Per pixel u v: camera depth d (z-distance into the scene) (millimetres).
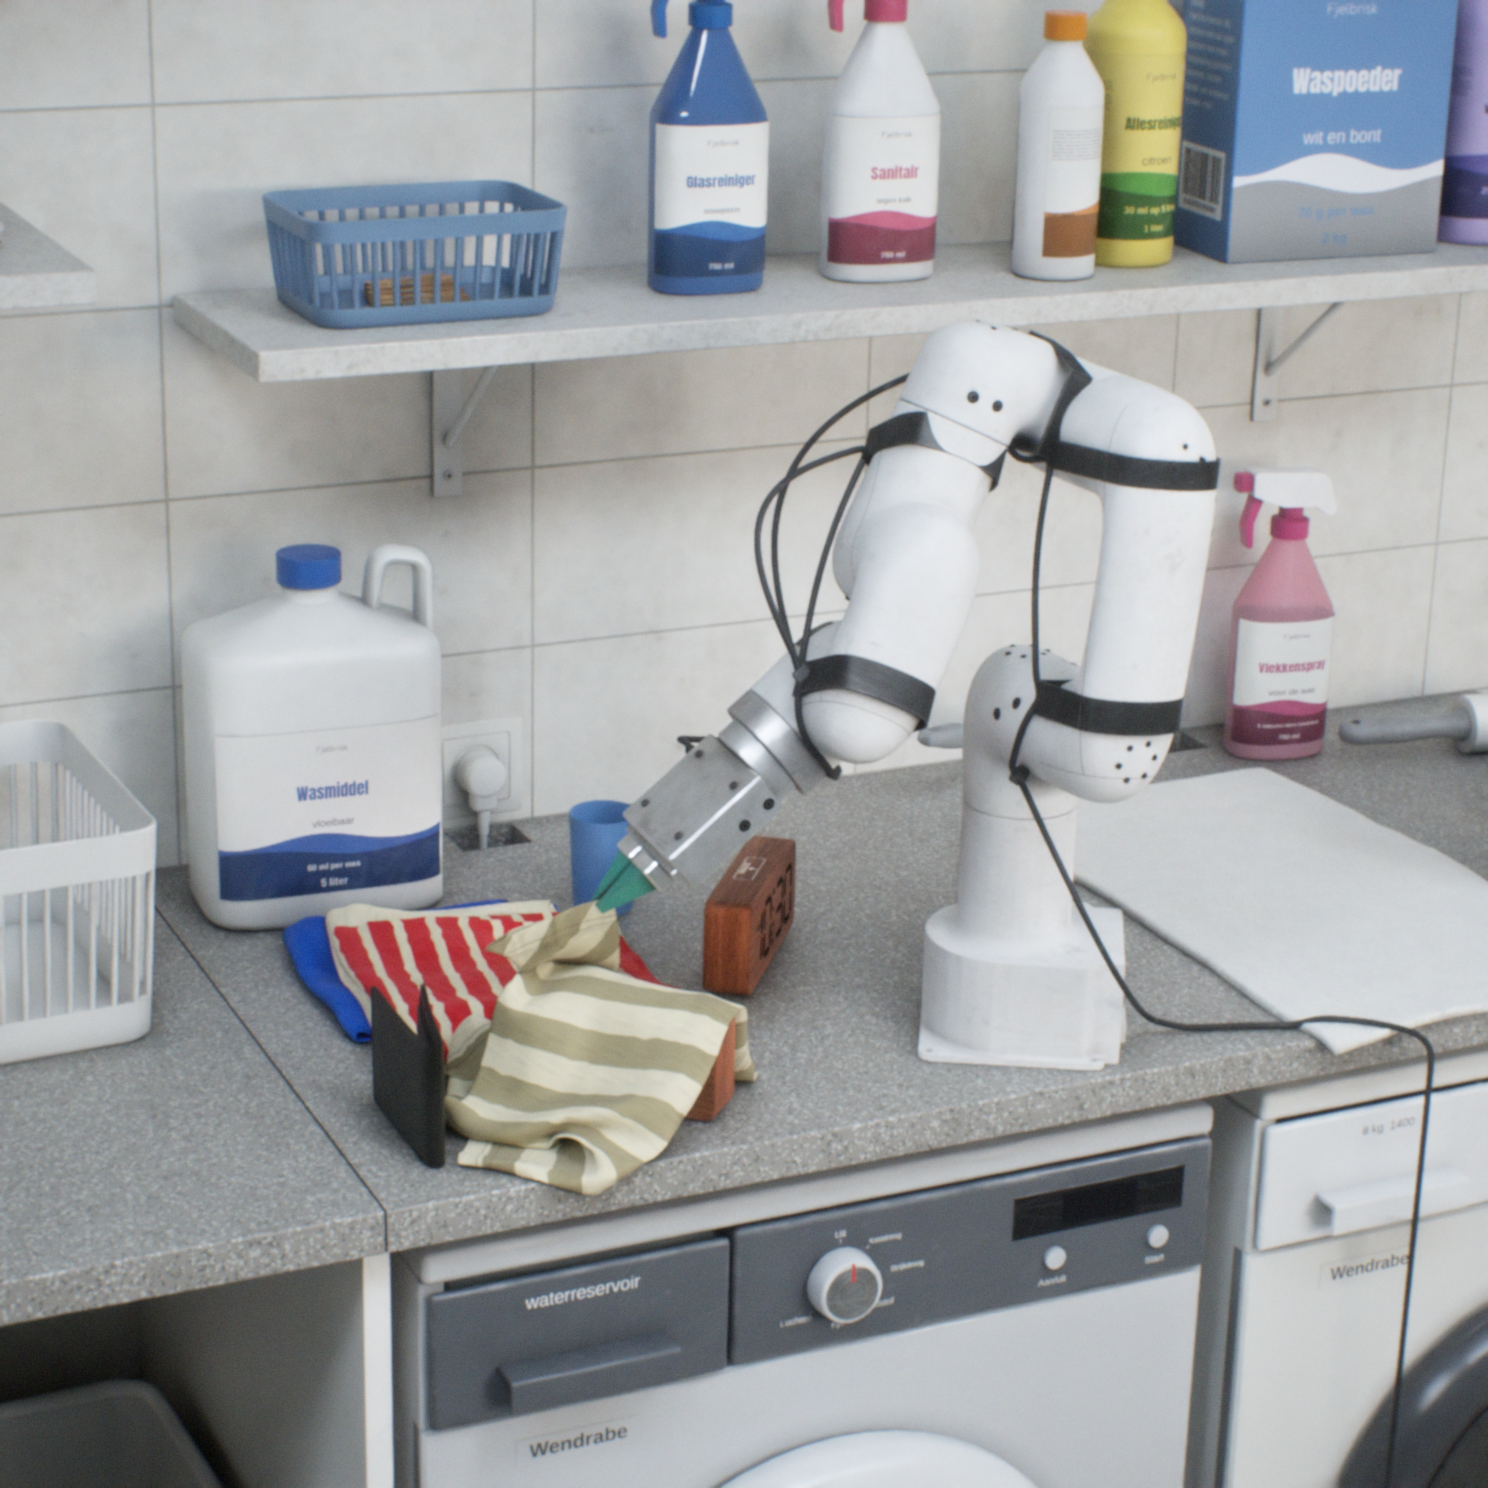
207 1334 2466
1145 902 2533
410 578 2583
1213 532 2899
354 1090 2193
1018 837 2224
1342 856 2642
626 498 2642
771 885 2386
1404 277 2628
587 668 2675
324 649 2398
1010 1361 2311
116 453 2449
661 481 2650
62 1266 1951
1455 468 2992
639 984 2170
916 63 2489
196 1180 2062
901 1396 2279
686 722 2730
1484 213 2729
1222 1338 2424
